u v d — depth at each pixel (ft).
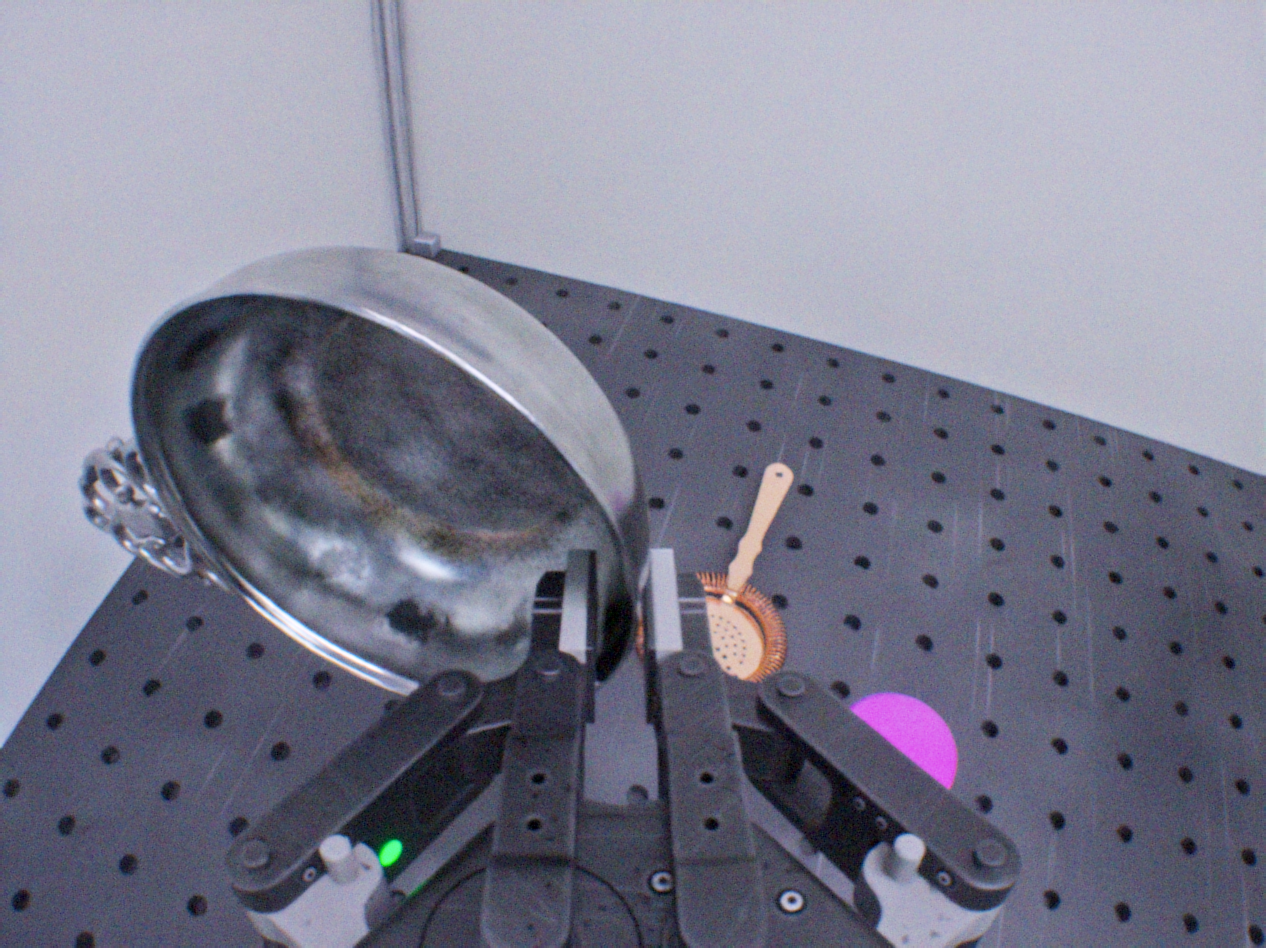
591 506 0.658
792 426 2.115
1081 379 2.162
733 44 1.824
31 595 1.363
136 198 1.395
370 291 0.442
